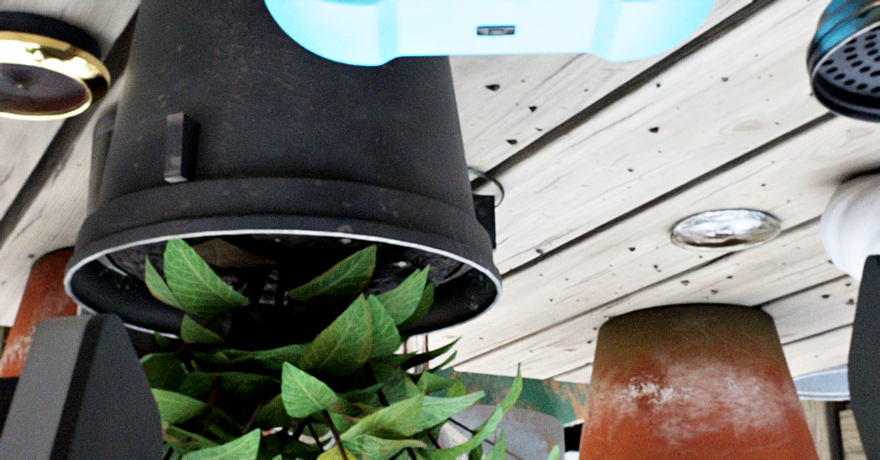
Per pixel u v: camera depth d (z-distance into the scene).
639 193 0.506
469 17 0.201
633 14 0.197
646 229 0.549
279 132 0.275
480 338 0.730
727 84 0.410
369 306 0.269
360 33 0.201
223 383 0.284
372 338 0.276
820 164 0.479
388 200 0.274
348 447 0.256
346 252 0.308
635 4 0.193
